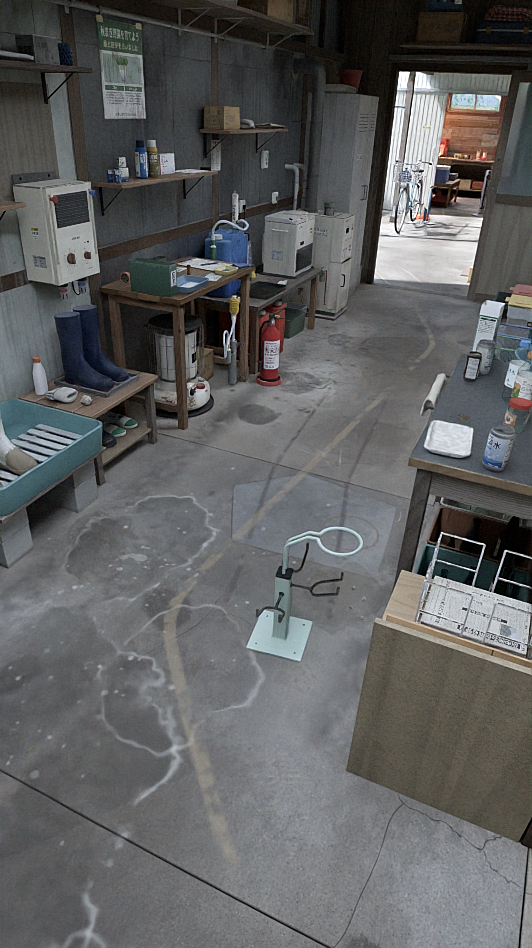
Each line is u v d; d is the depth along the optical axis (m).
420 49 5.306
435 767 1.569
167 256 3.772
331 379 4.239
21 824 1.574
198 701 1.929
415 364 4.549
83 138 2.864
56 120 2.689
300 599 2.346
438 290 6.464
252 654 2.103
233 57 3.870
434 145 10.669
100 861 1.505
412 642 1.391
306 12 4.061
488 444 1.605
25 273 2.756
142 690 1.957
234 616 2.256
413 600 1.733
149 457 3.232
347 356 4.641
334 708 1.924
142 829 1.578
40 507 2.806
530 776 1.439
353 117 4.971
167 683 1.985
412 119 10.616
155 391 3.637
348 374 4.329
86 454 2.601
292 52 4.599
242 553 2.573
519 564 2.350
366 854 1.543
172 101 3.415
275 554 2.575
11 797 1.636
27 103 2.518
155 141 3.166
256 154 4.493
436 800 1.633
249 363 4.362
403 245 8.557
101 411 2.803
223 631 2.190
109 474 3.073
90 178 2.981
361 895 1.460
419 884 1.484
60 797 1.642
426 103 10.406
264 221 4.908
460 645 1.356
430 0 4.939
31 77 2.505
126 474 3.079
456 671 1.377
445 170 11.858
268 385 4.090
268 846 1.553
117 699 1.924
